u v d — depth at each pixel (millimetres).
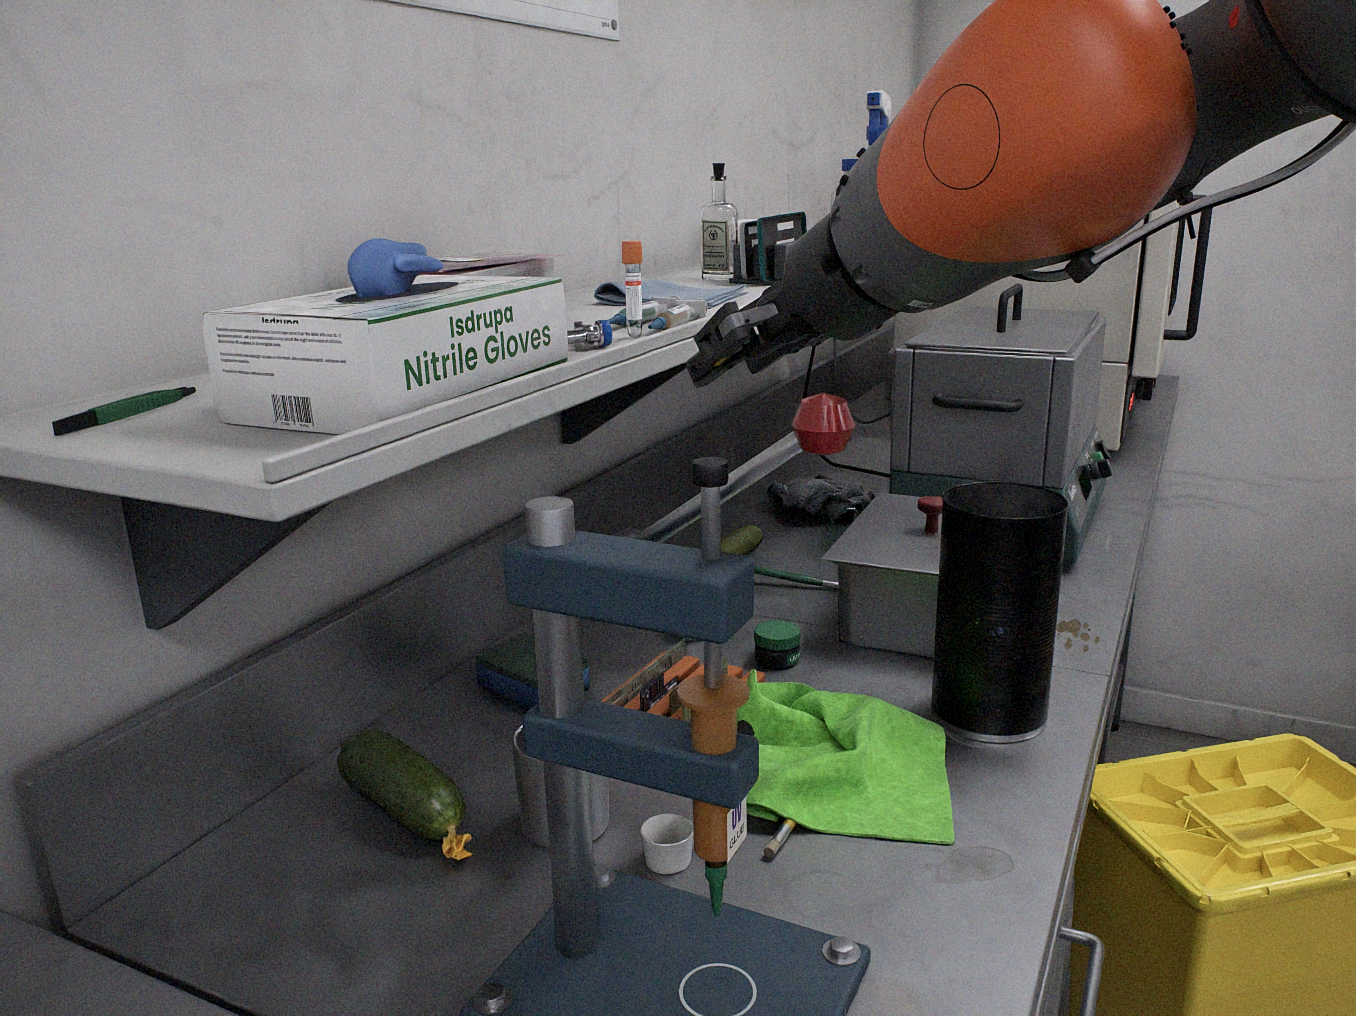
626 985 622
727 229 1288
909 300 610
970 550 857
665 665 974
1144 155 481
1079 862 1523
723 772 547
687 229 1471
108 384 719
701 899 693
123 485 552
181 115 745
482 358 662
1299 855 1355
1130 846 1391
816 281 645
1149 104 466
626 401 1188
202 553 714
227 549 701
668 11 1350
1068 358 1179
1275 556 2367
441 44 977
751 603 545
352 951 674
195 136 757
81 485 568
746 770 557
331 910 712
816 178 1908
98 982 570
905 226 565
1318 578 2342
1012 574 848
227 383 613
